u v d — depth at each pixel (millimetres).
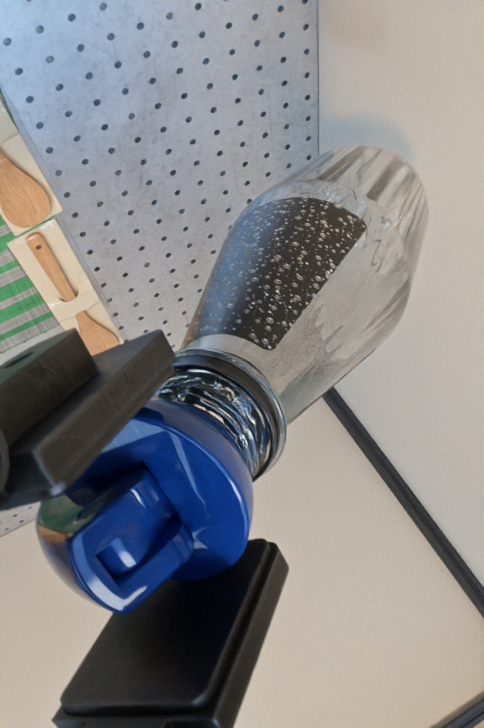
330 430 969
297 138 635
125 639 104
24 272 586
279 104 591
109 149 545
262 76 557
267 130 608
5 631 832
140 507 96
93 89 487
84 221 580
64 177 534
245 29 512
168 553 98
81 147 521
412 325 658
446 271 551
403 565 842
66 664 802
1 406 77
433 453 757
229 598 103
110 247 620
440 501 803
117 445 103
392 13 445
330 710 746
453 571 815
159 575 97
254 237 171
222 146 596
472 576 804
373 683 759
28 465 70
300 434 969
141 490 96
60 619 837
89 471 108
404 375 733
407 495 882
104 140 527
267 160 638
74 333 95
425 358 665
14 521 901
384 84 500
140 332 737
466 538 778
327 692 758
